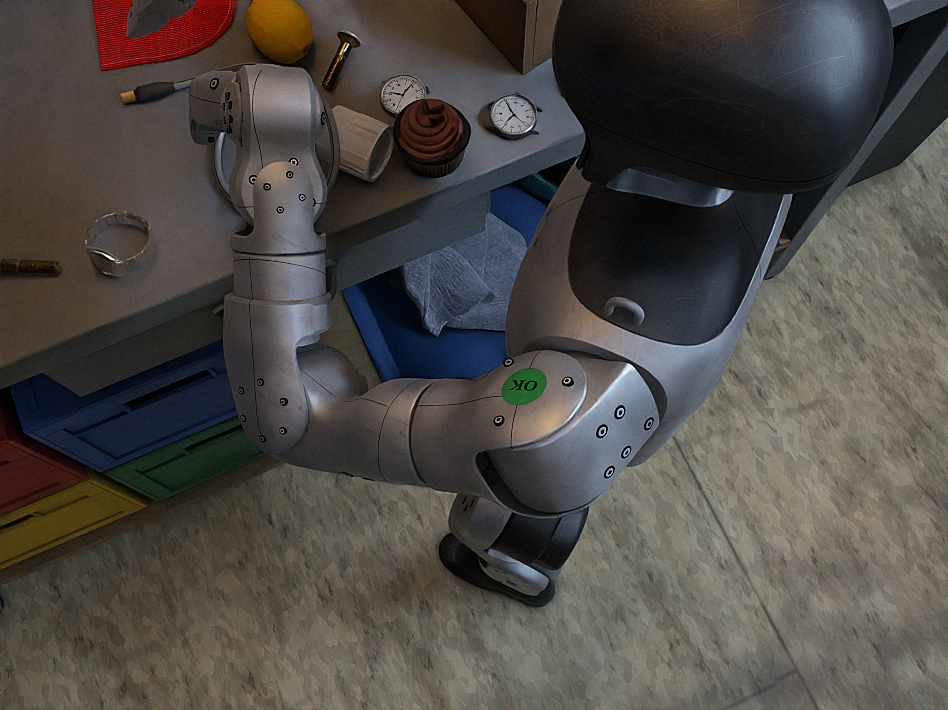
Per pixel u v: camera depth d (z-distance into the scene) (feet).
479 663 5.026
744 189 1.289
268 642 5.072
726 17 1.153
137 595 5.159
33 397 3.352
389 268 3.264
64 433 3.472
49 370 2.883
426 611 5.115
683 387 1.724
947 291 5.678
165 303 2.608
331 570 5.190
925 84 4.679
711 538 5.223
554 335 1.727
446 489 1.812
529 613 5.106
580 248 1.745
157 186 2.710
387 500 5.311
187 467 4.450
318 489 5.335
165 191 2.705
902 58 3.714
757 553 5.195
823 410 5.450
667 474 5.341
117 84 2.822
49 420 3.334
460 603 5.127
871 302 5.660
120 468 4.052
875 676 4.984
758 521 5.251
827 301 5.666
